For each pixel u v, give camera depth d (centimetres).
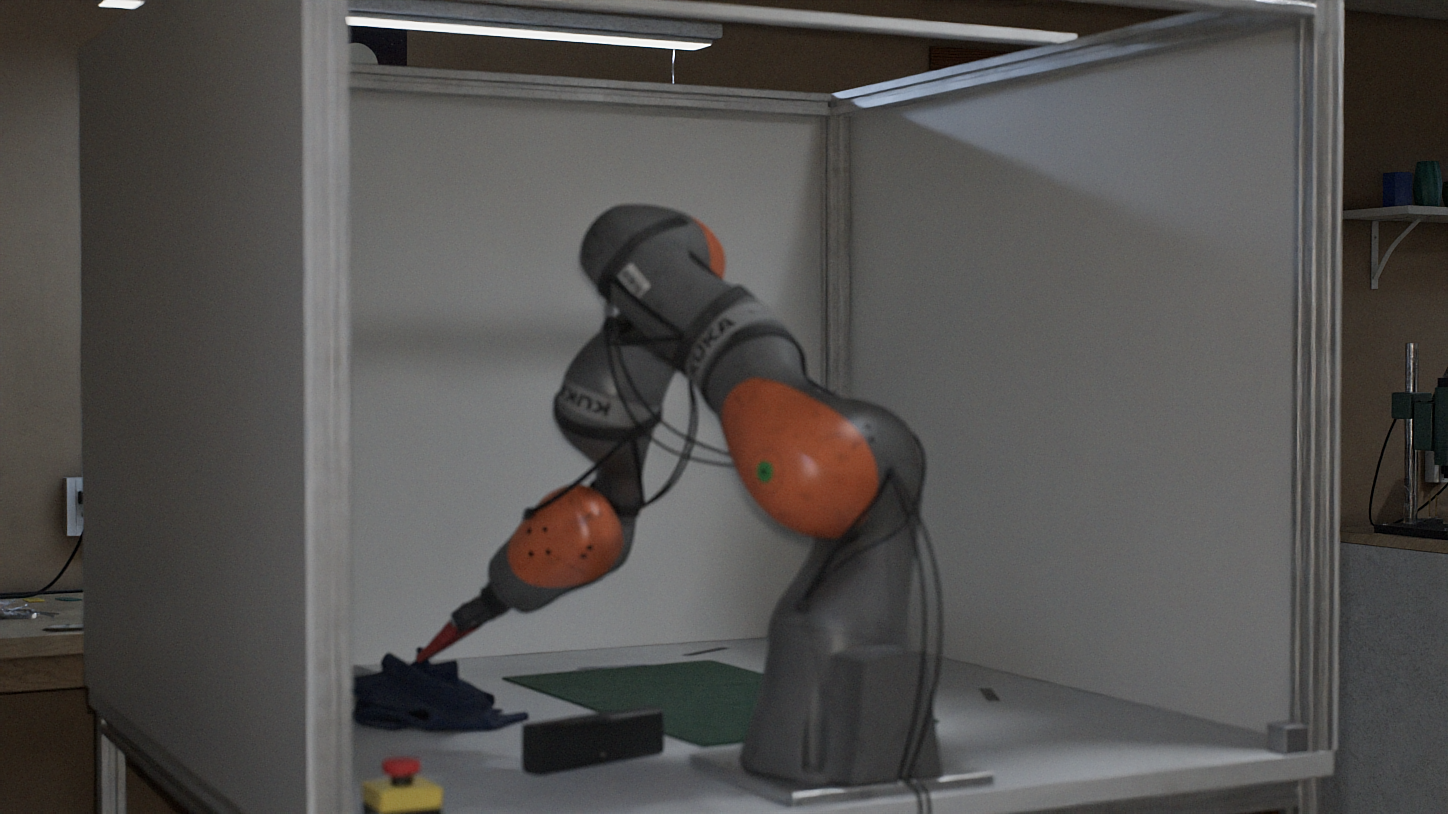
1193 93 293.6
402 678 294.1
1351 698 553.2
